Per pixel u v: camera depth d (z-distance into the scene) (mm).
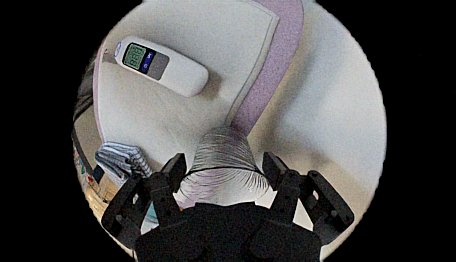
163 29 77
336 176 99
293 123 233
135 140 173
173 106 139
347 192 69
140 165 178
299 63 249
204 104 138
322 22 118
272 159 93
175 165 85
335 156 112
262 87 127
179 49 97
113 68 89
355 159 76
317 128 162
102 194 1155
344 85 107
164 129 159
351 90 93
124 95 121
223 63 110
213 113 145
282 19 72
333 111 132
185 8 63
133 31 64
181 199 311
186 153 187
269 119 344
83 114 340
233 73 117
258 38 91
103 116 136
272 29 82
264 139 335
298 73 249
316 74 181
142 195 58
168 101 134
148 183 62
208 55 104
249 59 107
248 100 137
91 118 499
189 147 179
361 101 73
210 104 138
